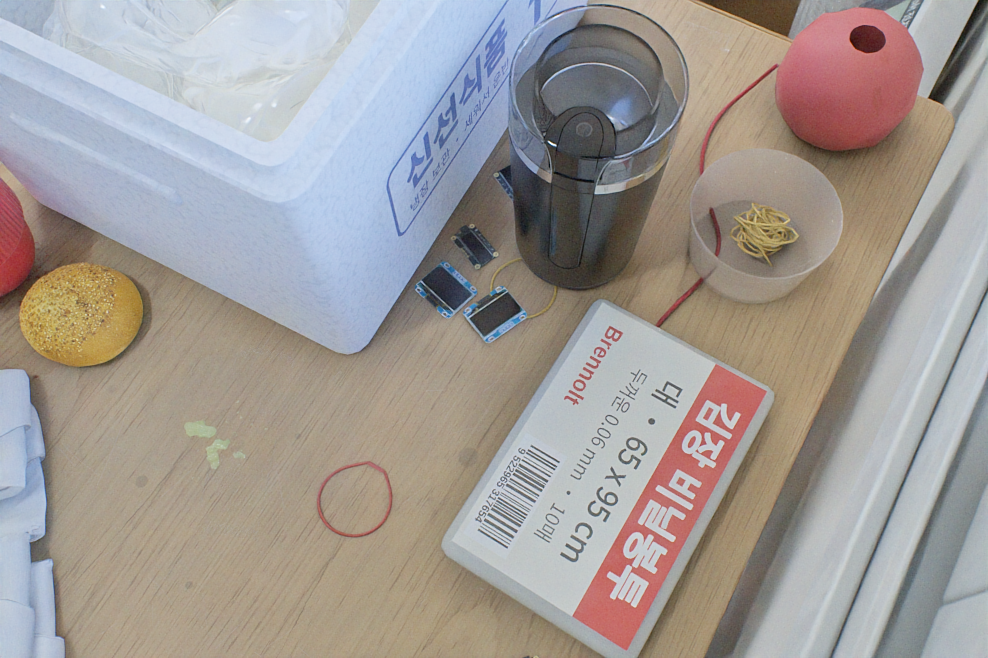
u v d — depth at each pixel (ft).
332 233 1.763
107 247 2.330
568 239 2.027
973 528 1.203
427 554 2.036
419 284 2.277
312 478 2.103
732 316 2.246
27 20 2.052
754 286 2.157
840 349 2.212
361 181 1.778
